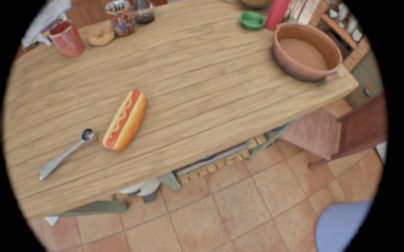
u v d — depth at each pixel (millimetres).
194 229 1081
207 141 390
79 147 378
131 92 394
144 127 403
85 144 382
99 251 1001
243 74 477
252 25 534
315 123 1111
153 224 1089
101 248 1010
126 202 1135
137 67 482
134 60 494
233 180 1220
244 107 430
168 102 433
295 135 1061
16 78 472
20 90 450
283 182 1215
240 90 453
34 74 476
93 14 1354
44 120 406
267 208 1140
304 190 1189
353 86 473
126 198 1154
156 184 1110
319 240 1001
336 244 833
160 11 604
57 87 452
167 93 445
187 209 1134
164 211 1125
